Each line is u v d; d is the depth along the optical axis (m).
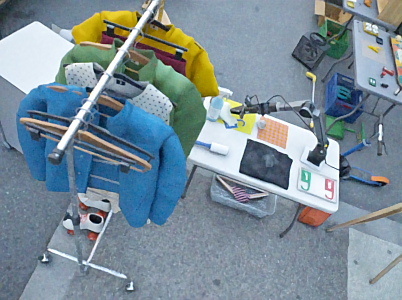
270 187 2.040
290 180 2.104
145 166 1.070
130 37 1.154
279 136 2.283
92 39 1.518
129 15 1.404
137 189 1.358
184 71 1.426
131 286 2.086
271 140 2.247
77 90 1.132
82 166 1.463
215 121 2.225
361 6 3.645
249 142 2.172
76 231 1.367
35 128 1.007
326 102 3.712
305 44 3.989
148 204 1.461
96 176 1.504
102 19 1.445
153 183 1.358
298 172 2.153
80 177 1.529
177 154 1.213
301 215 2.660
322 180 2.160
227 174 2.042
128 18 1.409
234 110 2.212
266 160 2.099
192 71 1.564
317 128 2.032
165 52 1.400
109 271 1.951
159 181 1.371
